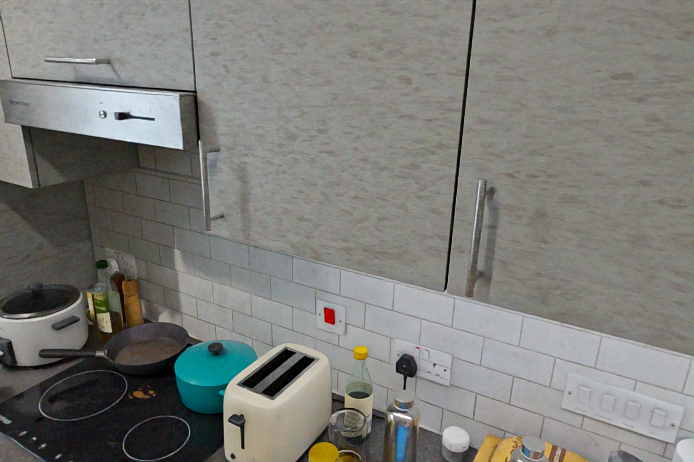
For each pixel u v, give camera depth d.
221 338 1.572
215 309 1.548
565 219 0.649
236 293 1.480
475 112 0.669
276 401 1.054
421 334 1.195
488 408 1.159
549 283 0.683
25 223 1.568
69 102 1.041
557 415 1.078
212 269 1.503
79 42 1.030
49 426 1.224
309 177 0.834
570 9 0.582
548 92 0.618
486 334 1.109
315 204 0.843
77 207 1.708
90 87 0.994
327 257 0.862
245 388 1.091
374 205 0.786
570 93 0.606
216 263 1.487
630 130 0.586
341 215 0.823
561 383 1.054
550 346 1.043
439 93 0.686
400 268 0.795
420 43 0.680
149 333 1.601
